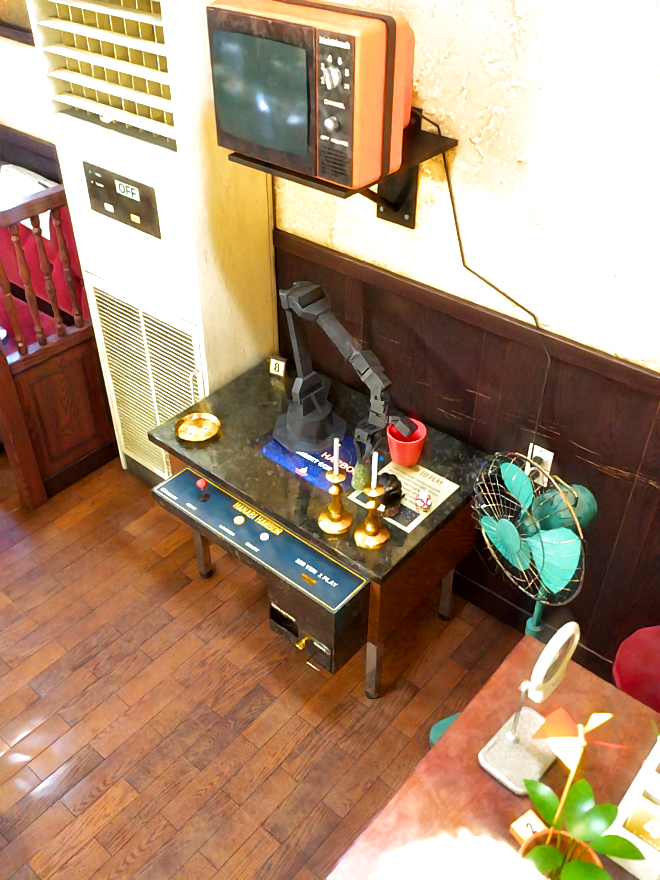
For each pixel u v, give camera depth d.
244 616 2.652
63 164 2.454
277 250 2.496
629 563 2.166
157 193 2.216
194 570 2.808
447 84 1.857
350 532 2.063
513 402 2.168
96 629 2.614
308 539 2.076
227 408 2.473
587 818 1.103
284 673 2.482
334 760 2.261
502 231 1.947
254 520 2.219
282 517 2.110
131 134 2.216
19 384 2.784
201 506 2.262
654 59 1.546
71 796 2.184
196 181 2.143
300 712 2.378
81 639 2.584
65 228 3.047
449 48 1.811
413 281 2.190
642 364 1.871
